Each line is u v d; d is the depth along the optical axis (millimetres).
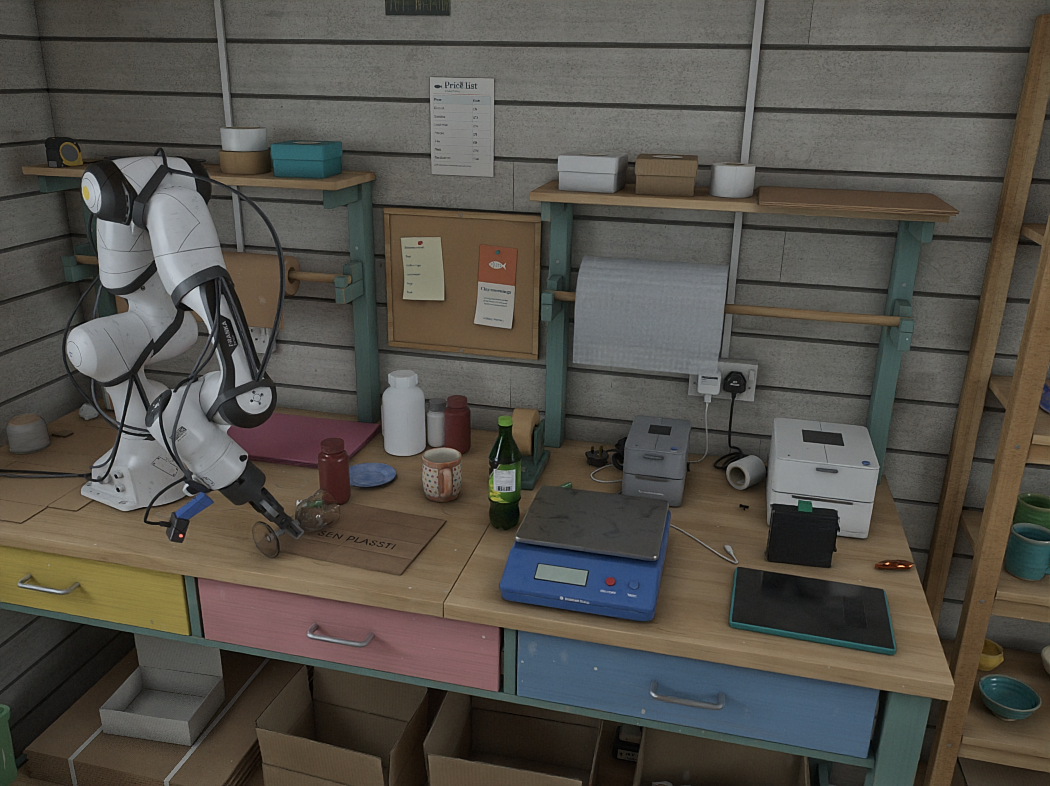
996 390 1775
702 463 2026
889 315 1810
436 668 1560
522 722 2105
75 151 2037
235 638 1653
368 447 2078
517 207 1990
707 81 1807
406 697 2030
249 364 1455
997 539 1618
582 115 1889
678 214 1909
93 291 2345
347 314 2184
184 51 2061
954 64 1690
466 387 2170
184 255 1464
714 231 1902
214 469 1509
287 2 1964
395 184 2042
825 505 1695
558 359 2019
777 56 1760
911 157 1761
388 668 1587
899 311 1748
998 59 1670
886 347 1833
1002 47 1663
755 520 1771
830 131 1781
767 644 1386
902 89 1725
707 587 1537
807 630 1401
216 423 1534
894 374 1847
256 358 1486
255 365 1462
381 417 2120
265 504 1566
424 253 2067
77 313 2356
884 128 1756
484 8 1866
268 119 2066
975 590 1660
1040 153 1704
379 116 1999
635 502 1652
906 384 1909
